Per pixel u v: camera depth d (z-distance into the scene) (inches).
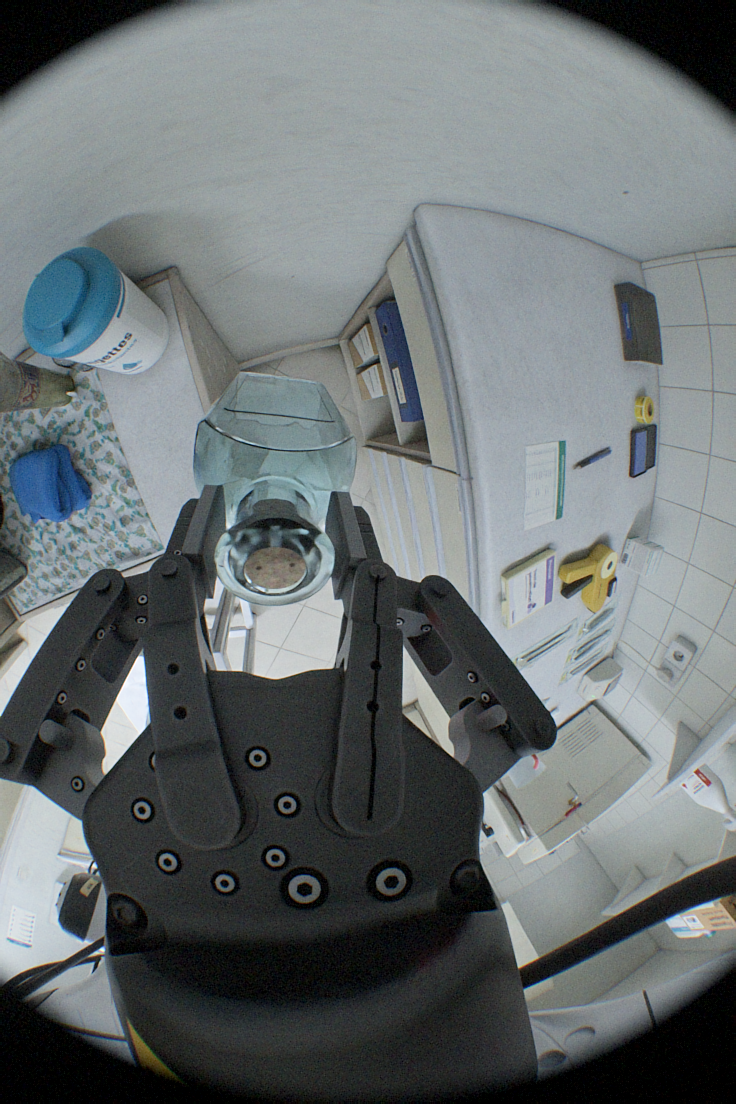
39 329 4.95
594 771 28.20
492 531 18.22
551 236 11.42
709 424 14.35
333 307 25.71
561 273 12.63
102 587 2.30
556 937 20.71
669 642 23.51
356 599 3.04
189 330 11.93
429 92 2.65
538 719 2.29
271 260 13.59
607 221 8.72
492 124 3.77
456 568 26.18
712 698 16.68
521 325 13.63
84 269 4.87
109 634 2.72
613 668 30.60
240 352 32.07
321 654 63.25
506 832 26.85
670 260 10.12
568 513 19.68
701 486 17.04
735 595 14.65
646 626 27.08
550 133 3.42
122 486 13.93
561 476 18.16
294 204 8.69
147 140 2.51
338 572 3.86
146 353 10.57
